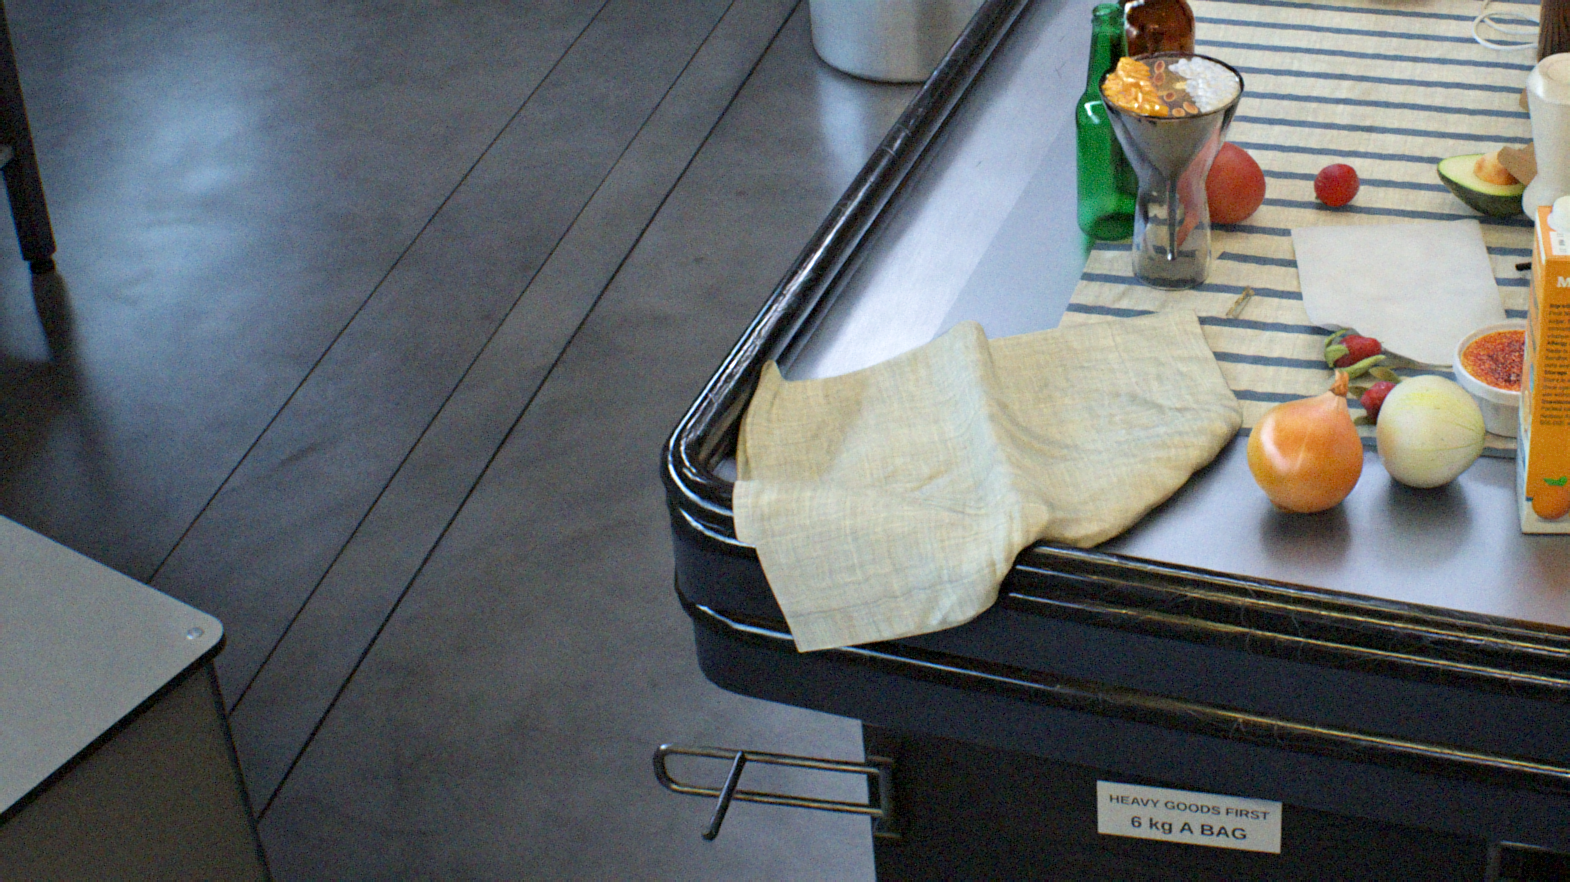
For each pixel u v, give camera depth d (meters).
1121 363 1.989
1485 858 1.833
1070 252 2.142
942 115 2.306
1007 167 2.292
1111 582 1.726
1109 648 1.763
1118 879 1.905
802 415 1.957
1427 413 1.817
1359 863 1.855
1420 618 1.677
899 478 1.862
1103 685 1.778
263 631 3.043
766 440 1.926
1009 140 2.334
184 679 1.641
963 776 1.883
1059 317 2.057
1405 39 2.469
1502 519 1.823
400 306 3.681
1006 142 2.331
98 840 1.621
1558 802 1.724
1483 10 2.513
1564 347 1.732
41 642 1.658
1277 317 2.052
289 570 3.148
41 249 3.737
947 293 2.113
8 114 3.627
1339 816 1.837
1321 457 1.788
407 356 3.568
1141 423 1.912
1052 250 2.145
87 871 1.616
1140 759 1.810
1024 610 1.760
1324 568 1.778
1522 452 1.801
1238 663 1.737
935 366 1.977
